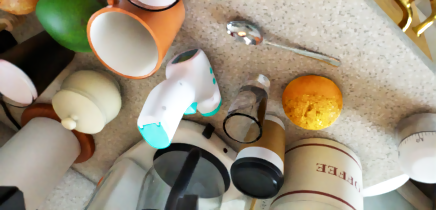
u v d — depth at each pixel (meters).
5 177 0.514
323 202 0.403
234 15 0.404
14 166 0.529
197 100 0.412
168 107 0.341
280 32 0.402
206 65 0.423
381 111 0.430
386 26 0.366
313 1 0.369
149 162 0.582
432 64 0.403
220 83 0.474
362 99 0.427
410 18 0.455
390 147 0.461
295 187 0.429
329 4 0.366
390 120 0.435
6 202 0.118
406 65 0.385
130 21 0.417
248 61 0.439
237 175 0.420
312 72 0.423
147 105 0.337
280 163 0.420
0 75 0.444
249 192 0.434
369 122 0.446
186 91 0.379
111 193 0.536
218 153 0.518
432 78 0.386
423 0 1.185
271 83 0.450
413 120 0.411
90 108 0.470
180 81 0.378
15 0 0.443
